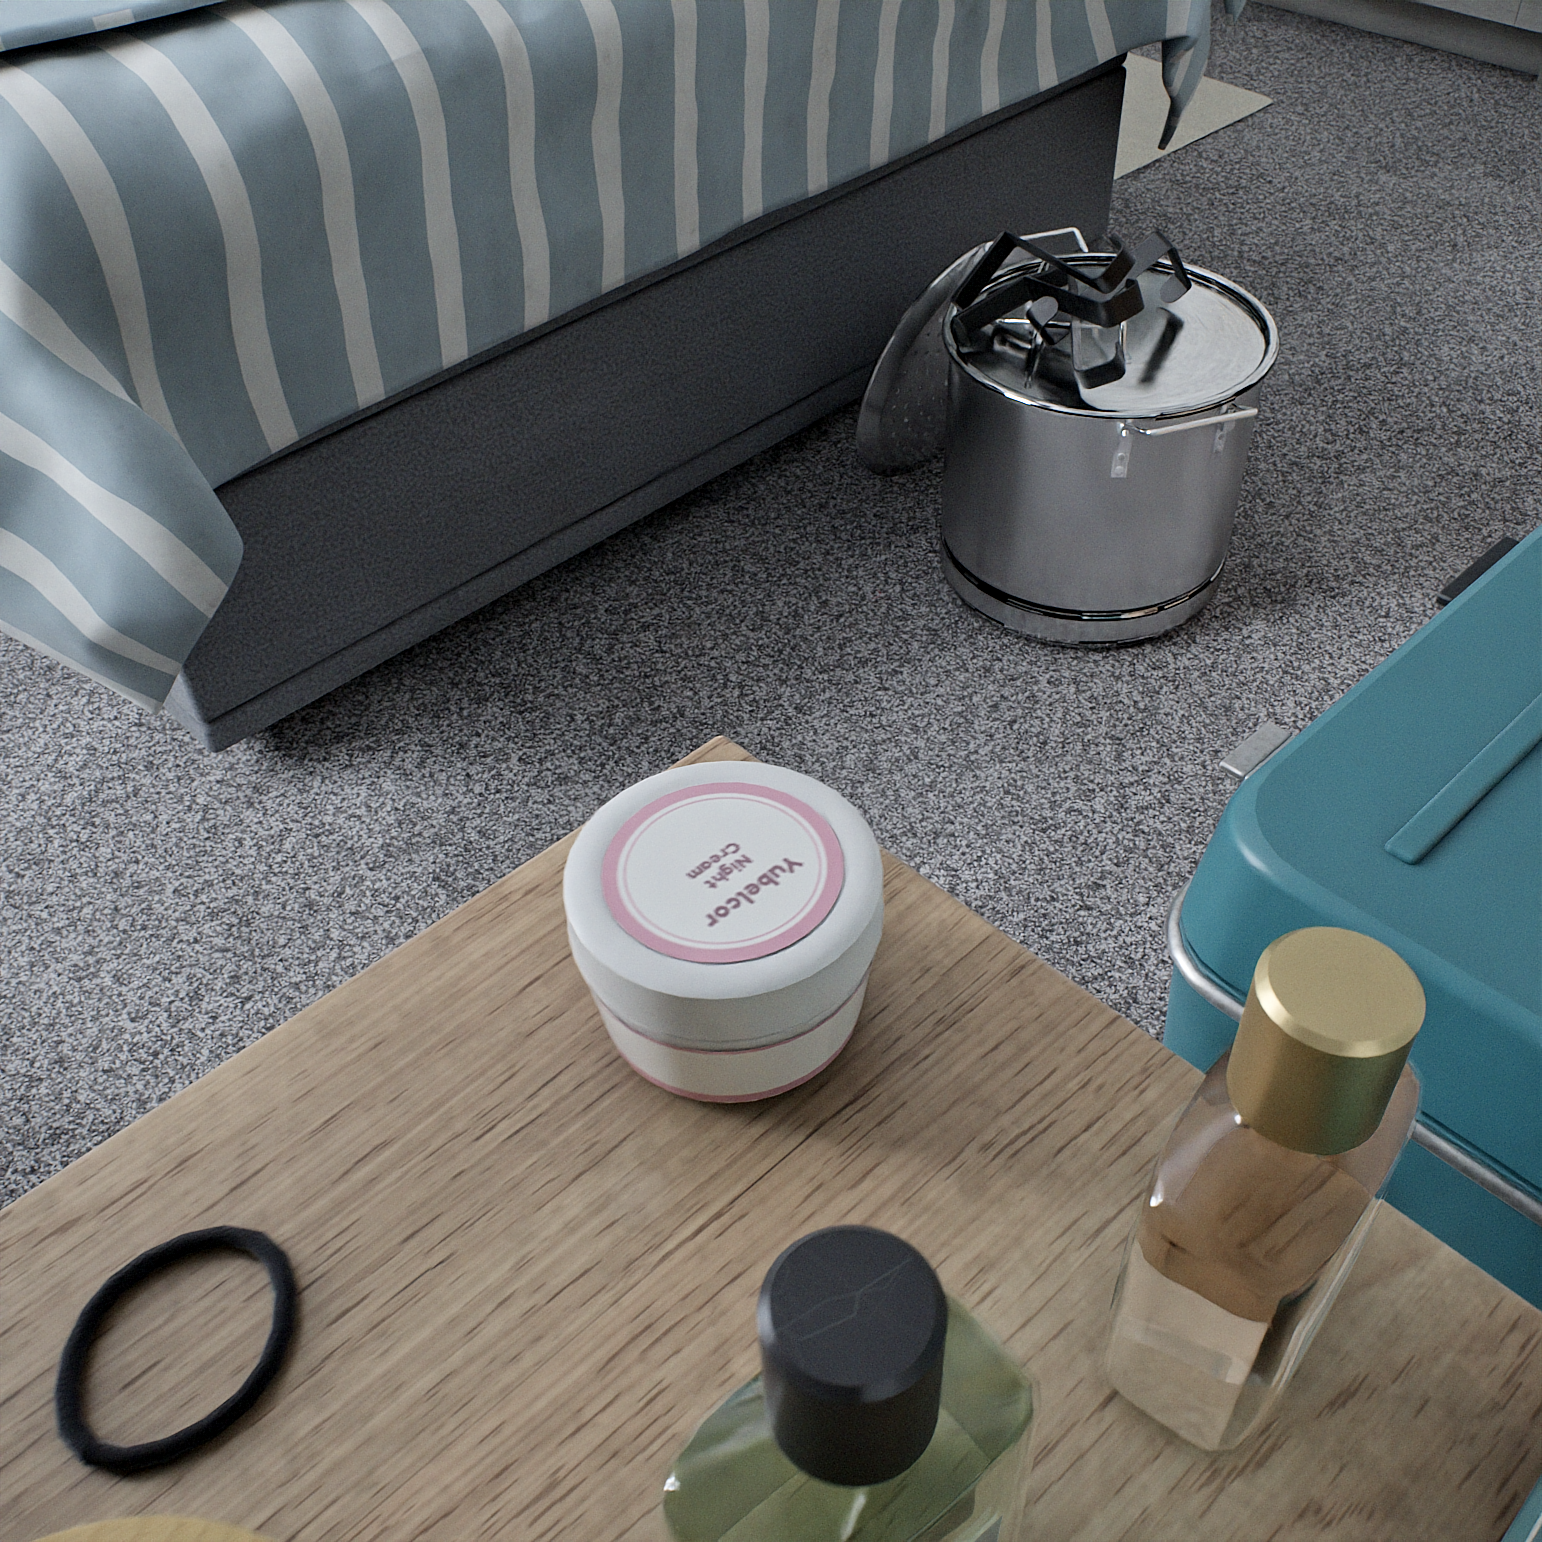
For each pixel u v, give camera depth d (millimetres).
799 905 311
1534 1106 480
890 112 1596
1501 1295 295
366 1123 333
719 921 309
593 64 1299
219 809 1498
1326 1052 217
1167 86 1839
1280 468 1833
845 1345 188
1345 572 1690
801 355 1765
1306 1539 266
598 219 1400
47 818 1497
